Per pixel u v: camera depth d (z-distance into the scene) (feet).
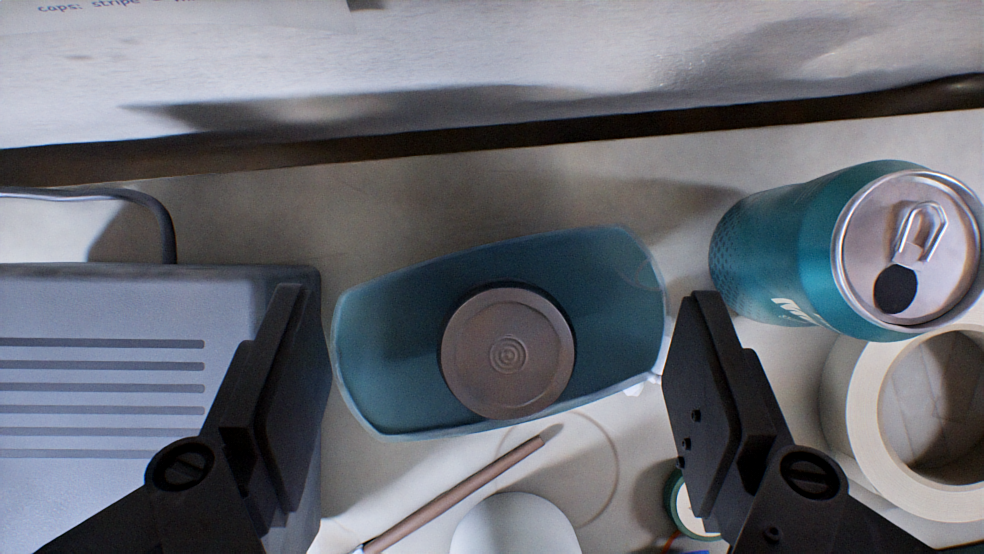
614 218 1.058
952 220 0.711
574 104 1.128
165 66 0.740
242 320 0.749
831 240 0.710
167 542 0.306
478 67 0.854
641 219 1.060
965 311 0.704
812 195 0.756
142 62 0.720
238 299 0.748
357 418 1.062
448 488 1.073
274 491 0.394
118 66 0.726
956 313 0.709
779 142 1.060
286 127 1.107
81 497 0.754
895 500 1.012
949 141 1.069
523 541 0.879
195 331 0.748
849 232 0.708
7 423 0.747
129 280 0.744
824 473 0.345
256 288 0.750
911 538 0.335
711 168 1.059
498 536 0.904
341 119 1.084
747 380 0.382
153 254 1.039
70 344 0.743
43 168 1.279
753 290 0.890
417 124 1.178
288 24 0.611
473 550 0.900
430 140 1.348
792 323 0.929
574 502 1.080
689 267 1.066
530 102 1.082
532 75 0.916
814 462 0.355
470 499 1.075
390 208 1.046
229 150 1.264
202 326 0.748
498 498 1.042
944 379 1.089
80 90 0.801
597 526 1.084
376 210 1.046
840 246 0.697
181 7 0.577
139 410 0.750
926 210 0.709
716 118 1.388
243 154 1.318
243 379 0.375
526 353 0.381
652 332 0.504
